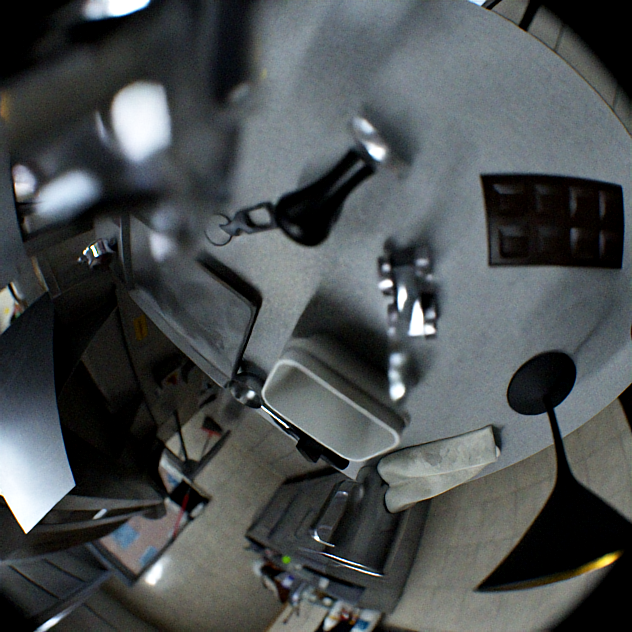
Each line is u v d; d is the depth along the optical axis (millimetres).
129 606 779
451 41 54
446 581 525
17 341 256
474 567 479
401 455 248
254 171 179
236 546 1873
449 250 137
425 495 208
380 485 264
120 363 722
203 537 1821
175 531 1743
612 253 54
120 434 782
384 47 79
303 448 259
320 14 75
